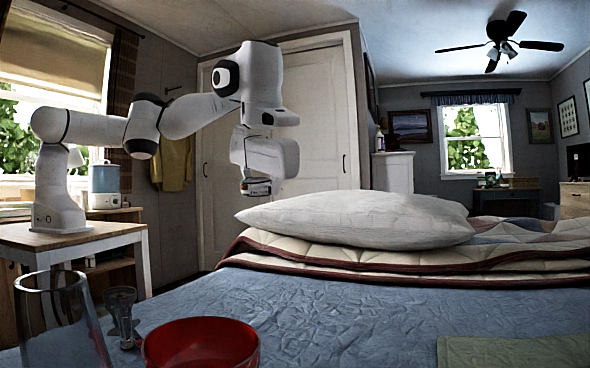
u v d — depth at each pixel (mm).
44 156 767
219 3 1945
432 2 1798
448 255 604
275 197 2494
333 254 734
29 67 1321
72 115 786
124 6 1829
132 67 1948
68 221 744
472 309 429
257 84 558
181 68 2577
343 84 2255
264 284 657
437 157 3485
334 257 722
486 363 261
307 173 2378
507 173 3056
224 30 2362
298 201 836
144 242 951
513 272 524
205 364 298
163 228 2356
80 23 1577
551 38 1862
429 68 3083
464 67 2929
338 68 2271
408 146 3648
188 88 2677
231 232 2635
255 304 544
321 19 2199
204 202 2763
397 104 3706
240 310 515
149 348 269
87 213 1328
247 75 559
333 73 2291
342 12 2077
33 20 1287
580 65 1972
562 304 348
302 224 774
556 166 2765
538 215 2599
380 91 3802
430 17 2010
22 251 542
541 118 2848
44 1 1315
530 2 1476
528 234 684
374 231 659
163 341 296
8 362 248
